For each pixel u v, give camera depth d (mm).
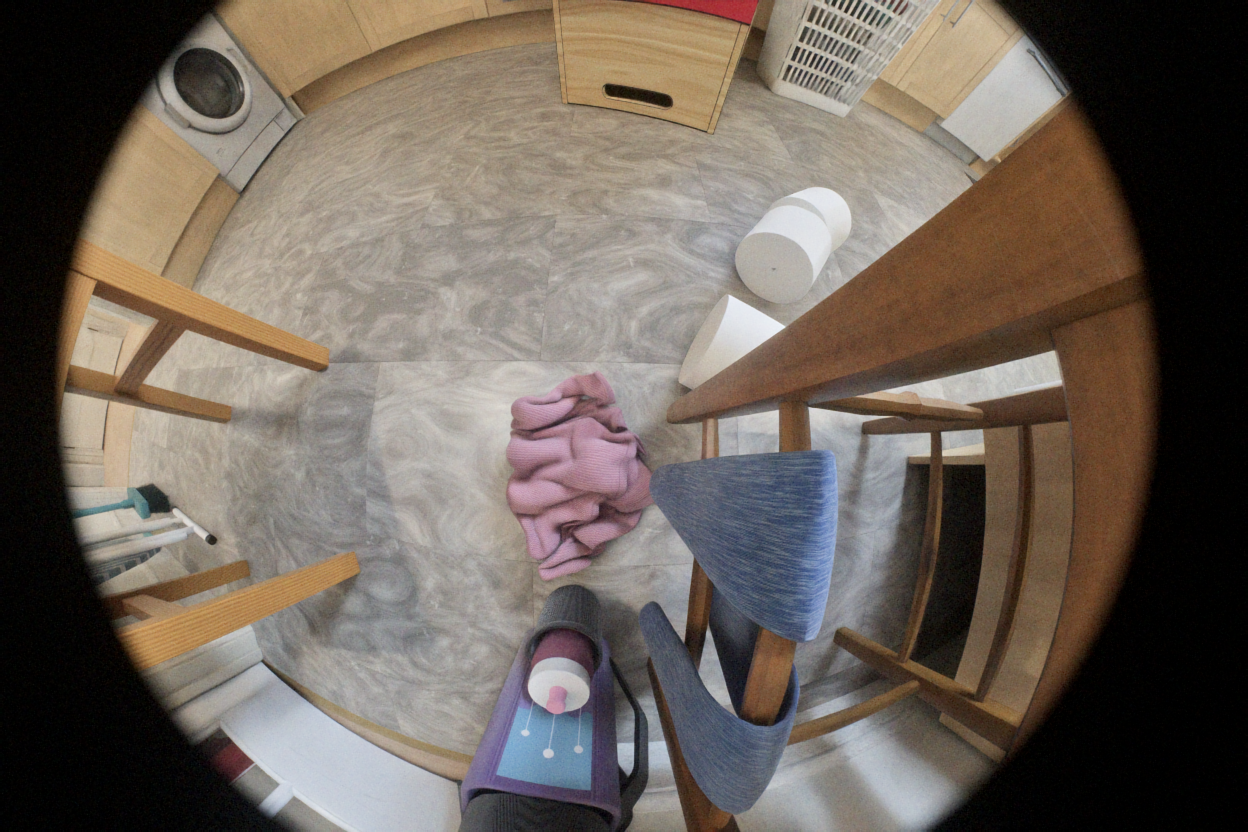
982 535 320
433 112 558
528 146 498
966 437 371
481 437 369
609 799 88
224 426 355
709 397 213
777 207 340
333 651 276
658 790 175
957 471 356
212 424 354
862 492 354
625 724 275
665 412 379
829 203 314
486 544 339
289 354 304
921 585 201
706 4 234
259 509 324
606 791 94
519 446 297
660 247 436
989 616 139
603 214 450
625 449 308
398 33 487
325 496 341
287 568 305
